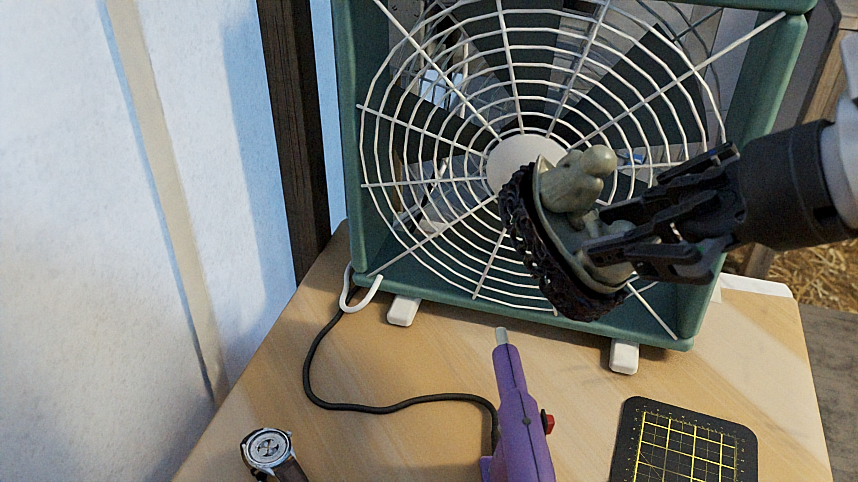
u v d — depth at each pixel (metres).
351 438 0.693
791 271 2.057
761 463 0.675
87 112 0.543
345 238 0.951
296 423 0.706
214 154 0.727
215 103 0.711
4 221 0.487
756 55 0.601
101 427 0.636
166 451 0.753
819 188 0.389
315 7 0.907
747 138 0.598
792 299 0.863
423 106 0.714
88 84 0.538
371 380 0.752
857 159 0.365
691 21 0.840
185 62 0.650
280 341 0.797
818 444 0.693
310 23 0.774
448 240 0.760
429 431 0.700
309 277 0.886
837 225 0.395
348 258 0.917
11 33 0.463
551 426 0.551
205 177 0.719
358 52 0.663
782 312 0.844
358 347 0.790
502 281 0.772
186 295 0.714
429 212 1.210
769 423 0.713
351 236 0.796
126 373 0.657
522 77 0.679
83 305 0.582
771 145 0.416
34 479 0.563
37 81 0.491
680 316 0.744
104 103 0.559
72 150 0.536
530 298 0.801
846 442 1.573
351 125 0.702
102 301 0.604
